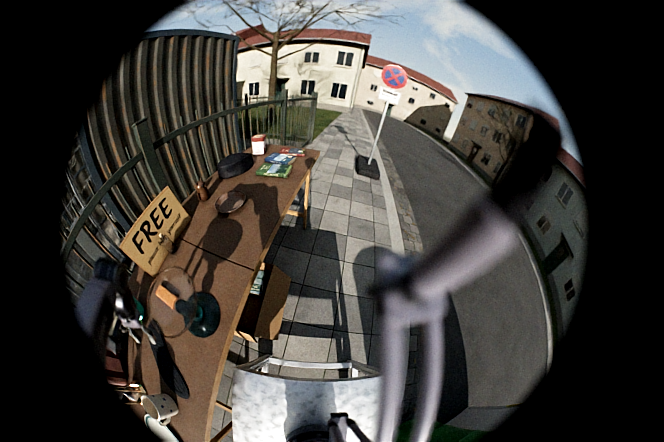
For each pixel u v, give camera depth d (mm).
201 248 434
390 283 96
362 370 538
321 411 249
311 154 1008
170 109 682
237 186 675
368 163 2581
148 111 429
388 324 89
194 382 152
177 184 1227
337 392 307
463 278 57
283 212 610
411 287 93
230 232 496
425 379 64
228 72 1088
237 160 696
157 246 330
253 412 203
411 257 119
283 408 241
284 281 1047
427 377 64
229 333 294
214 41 486
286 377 347
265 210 591
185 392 111
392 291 92
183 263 375
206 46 468
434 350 75
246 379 291
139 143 222
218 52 686
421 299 90
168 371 129
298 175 794
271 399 259
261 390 275
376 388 315
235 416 167
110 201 347
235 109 736
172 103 656
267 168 772
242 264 428
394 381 62
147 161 295
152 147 294
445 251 64
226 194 601
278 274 1007
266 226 539
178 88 606
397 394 55
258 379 302
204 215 526
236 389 252
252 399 241
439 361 68
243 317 883
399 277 104
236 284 383
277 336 822
